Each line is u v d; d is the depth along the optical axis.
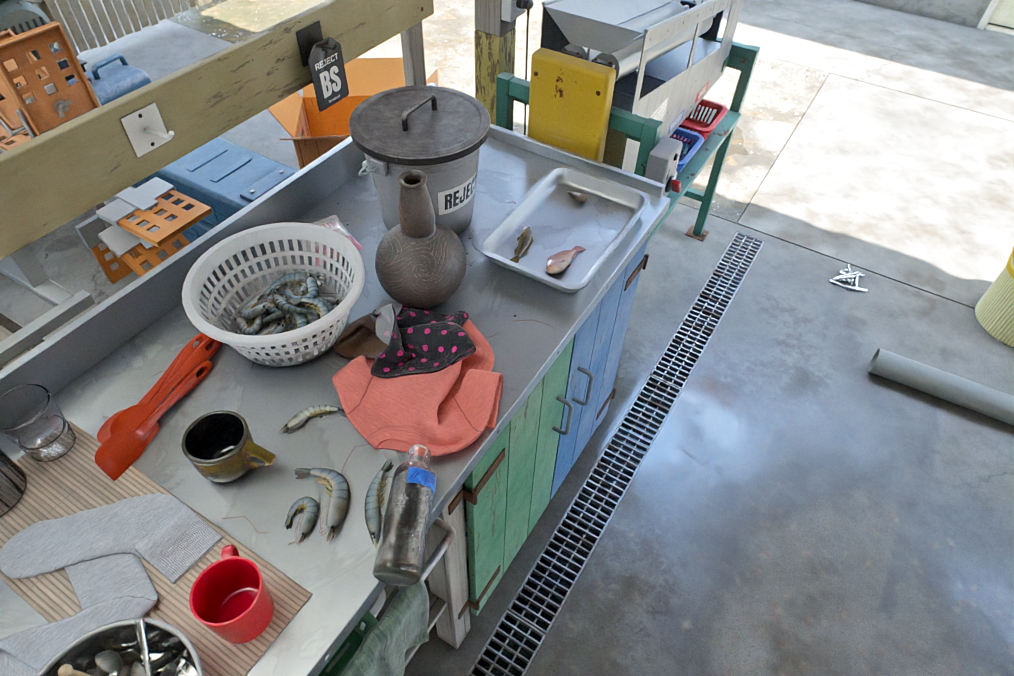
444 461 0.986
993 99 3.564
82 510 0.914
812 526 1.851
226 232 1.218
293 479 0.959
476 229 1.358
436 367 1.074
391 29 1.370
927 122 3.380
